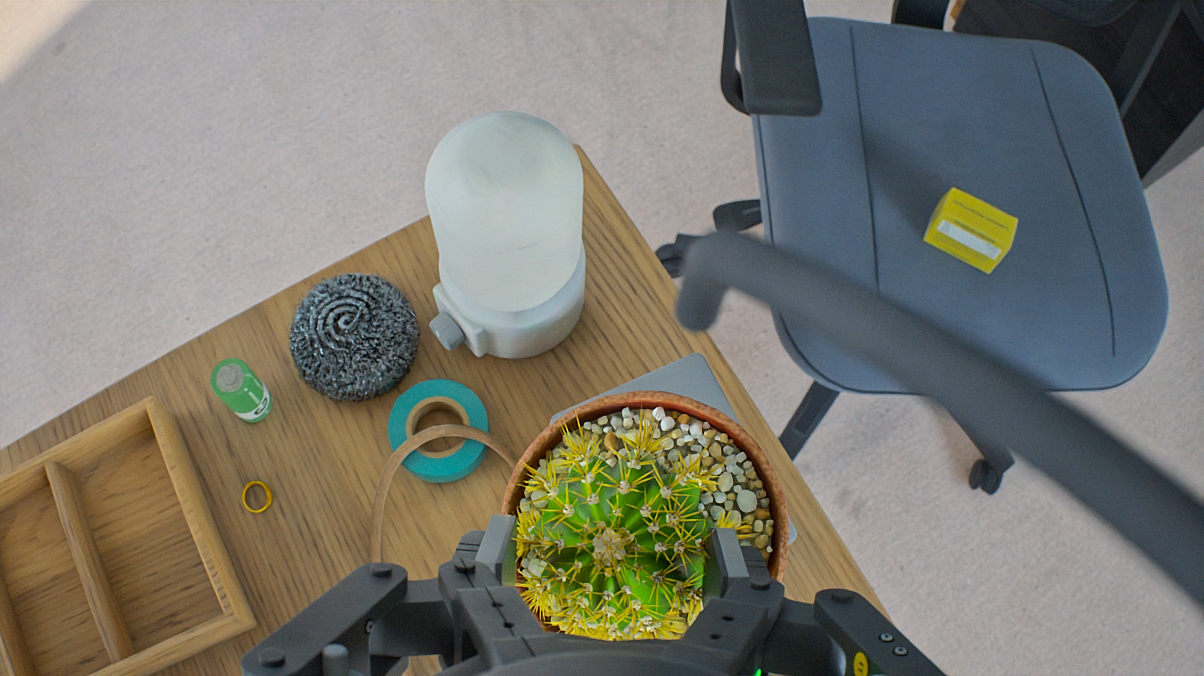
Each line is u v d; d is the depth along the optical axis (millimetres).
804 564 545
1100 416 1361
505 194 443
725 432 327
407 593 208
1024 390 52
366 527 553
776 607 199
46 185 1514
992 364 54
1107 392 1376
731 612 183
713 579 232
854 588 540
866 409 1367
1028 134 1010
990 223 884
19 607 519
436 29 1627
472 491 562
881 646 178
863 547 1290
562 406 582
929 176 982
